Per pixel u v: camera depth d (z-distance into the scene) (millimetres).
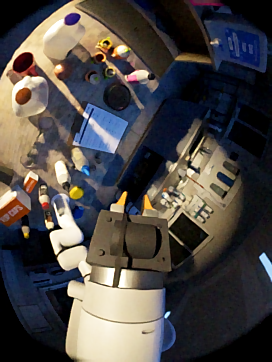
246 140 5312
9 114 213
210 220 1634
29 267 820
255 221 1106
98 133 559
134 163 2173
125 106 544
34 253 1066
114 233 85
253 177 1250
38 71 199
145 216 123
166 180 1578
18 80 162
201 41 334
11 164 313
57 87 299
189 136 1449
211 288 874
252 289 277
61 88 313
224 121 1588
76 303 57
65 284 1336
